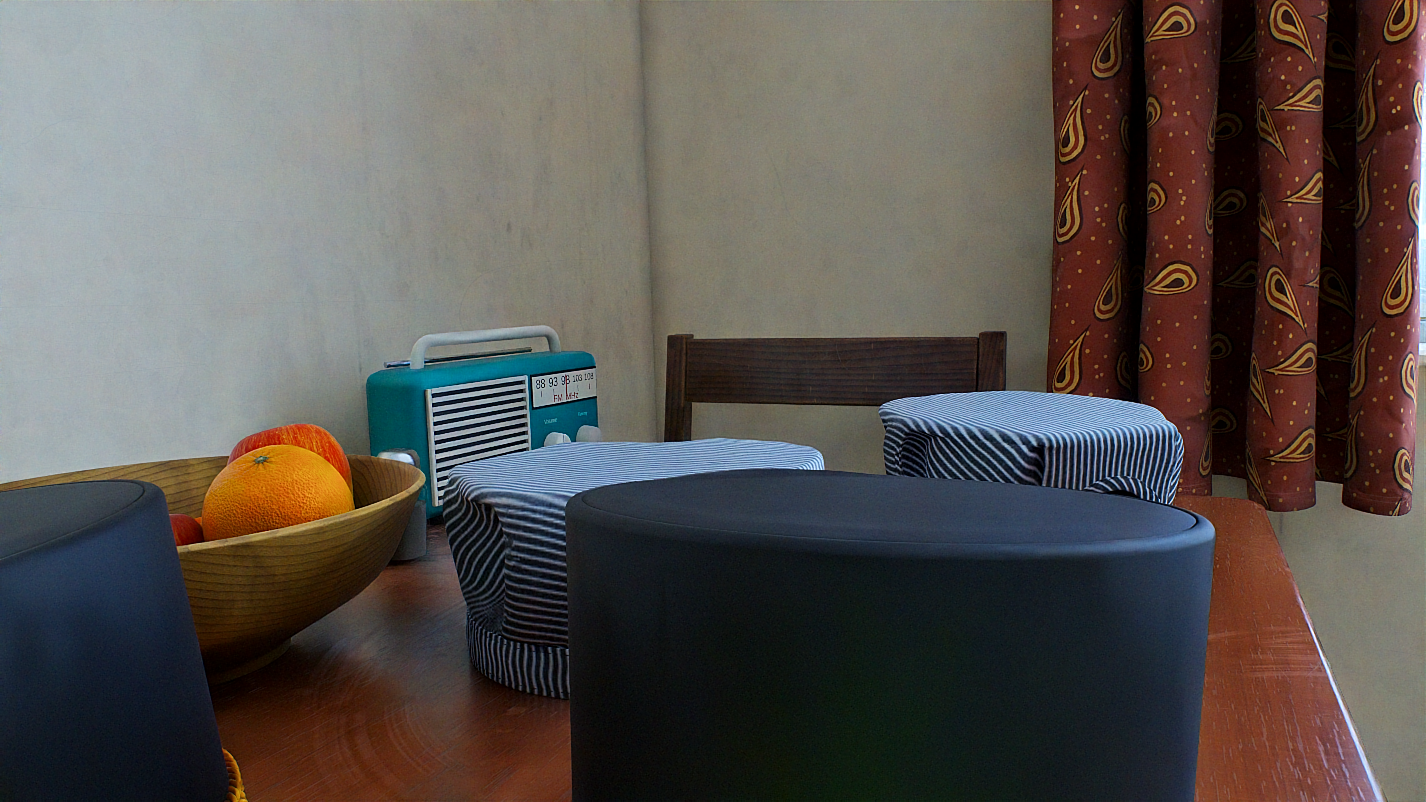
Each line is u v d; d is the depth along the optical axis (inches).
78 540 9.72
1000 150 51.13
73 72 28.27
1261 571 26.95
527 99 48.34
